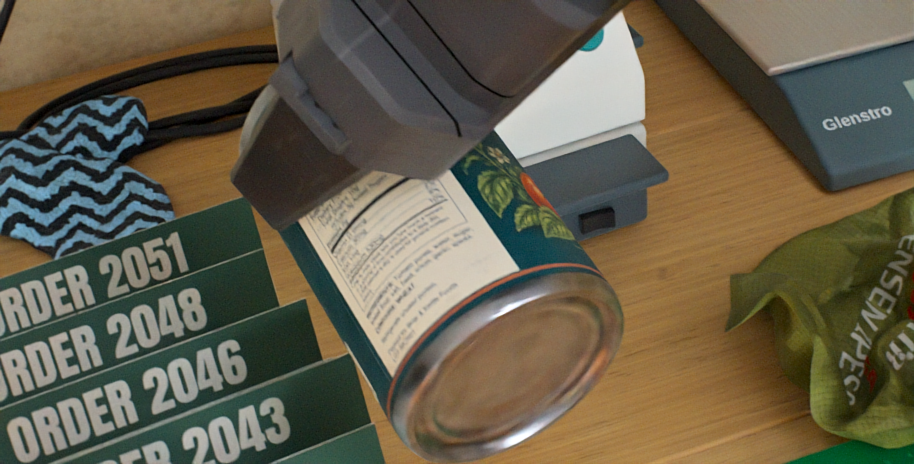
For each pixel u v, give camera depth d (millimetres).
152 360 475
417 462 633
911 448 612
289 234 415
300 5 346
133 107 835
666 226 748
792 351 611
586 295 378
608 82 696
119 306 499
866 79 778
